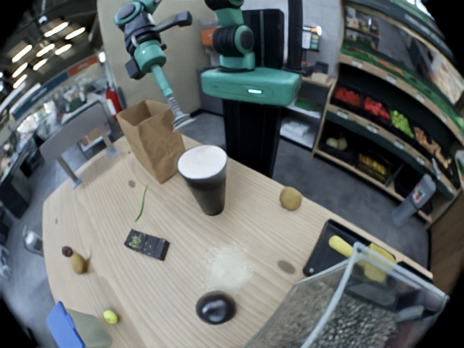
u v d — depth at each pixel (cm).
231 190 40.5
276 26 36.6
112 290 22.2
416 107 72.9
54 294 15.4
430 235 58.1
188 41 175.4
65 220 34.1
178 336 17.1
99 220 35.1
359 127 107.6
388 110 89.1
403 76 59.0
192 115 254.4
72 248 27.7
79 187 44.9
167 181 44.2
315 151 158.1
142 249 28.1
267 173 86.0
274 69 46.5
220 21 33.7
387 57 73.1
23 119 410.4
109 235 32.0
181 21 18.0
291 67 43.4
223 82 42.3
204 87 49.0
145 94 174.5
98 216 36.0
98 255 27.7
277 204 36.4
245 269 26.6
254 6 134.3
